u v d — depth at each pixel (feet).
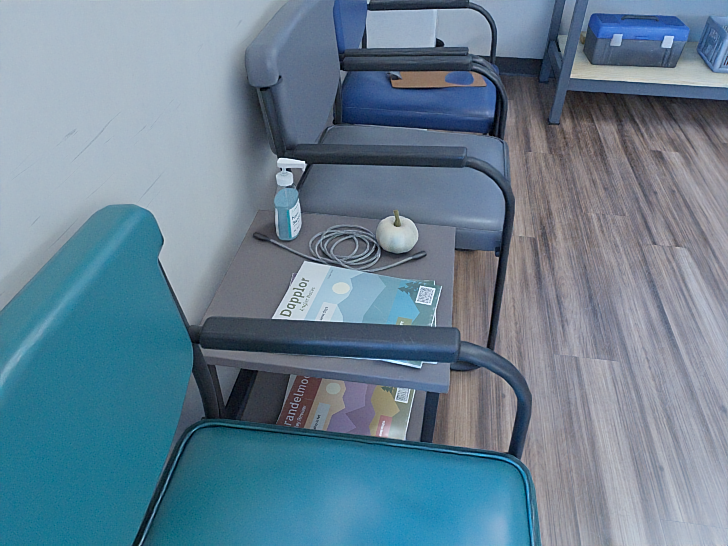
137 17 2.646
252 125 4.427
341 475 2.672
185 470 2.738
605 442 4.607
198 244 3.616
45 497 1.685
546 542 3.986
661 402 4.916
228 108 3.892
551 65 10.467
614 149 8.452
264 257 3.781
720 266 6.351
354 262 3.746
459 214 4.407
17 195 1.996
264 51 3.643
